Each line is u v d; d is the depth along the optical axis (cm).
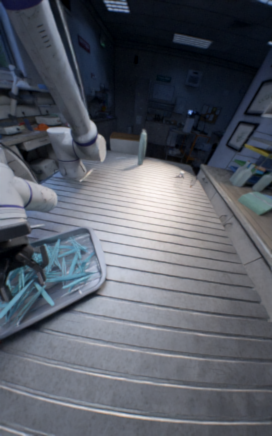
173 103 462.3
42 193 35.4
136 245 50.2
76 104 44.0
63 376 23.3
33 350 25.2
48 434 18.1
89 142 60.6
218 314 36.9
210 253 52.4
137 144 219.0
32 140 121.9
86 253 42.6
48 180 76.2
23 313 27.8
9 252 24.5
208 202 83.8
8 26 108.8
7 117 130.7
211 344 30.6
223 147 174.6
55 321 29.6
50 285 35.2
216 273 45.9
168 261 46.9
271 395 24.5
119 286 38.1
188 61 373.4
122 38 345.6
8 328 26.9
